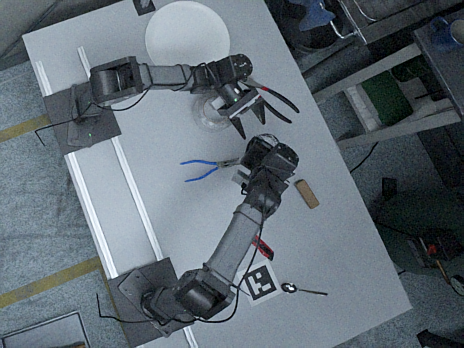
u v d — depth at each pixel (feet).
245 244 3.462
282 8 7.576
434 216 5.333
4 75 7.885
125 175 4.989
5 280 6.942
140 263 4.785
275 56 5.396
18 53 7.718
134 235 4.869
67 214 7.202
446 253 4.738
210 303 3.421
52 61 5.453
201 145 5.123
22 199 7.287
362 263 4.705
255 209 3.570
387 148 7.340
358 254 4.733
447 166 6.948
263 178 3.766
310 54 7.843
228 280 3.318
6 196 7.306
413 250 5.634
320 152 5.059
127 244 4.844
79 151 5.143
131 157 5.108
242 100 4.316
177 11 5.563
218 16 5.493
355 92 6.647
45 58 5.466
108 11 5.617
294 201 4.917
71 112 4.970
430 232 4.995
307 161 5.035
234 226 3.528
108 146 5.150
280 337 4.528
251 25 5.516
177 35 5.475
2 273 6.973
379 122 6.508
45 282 6.917
